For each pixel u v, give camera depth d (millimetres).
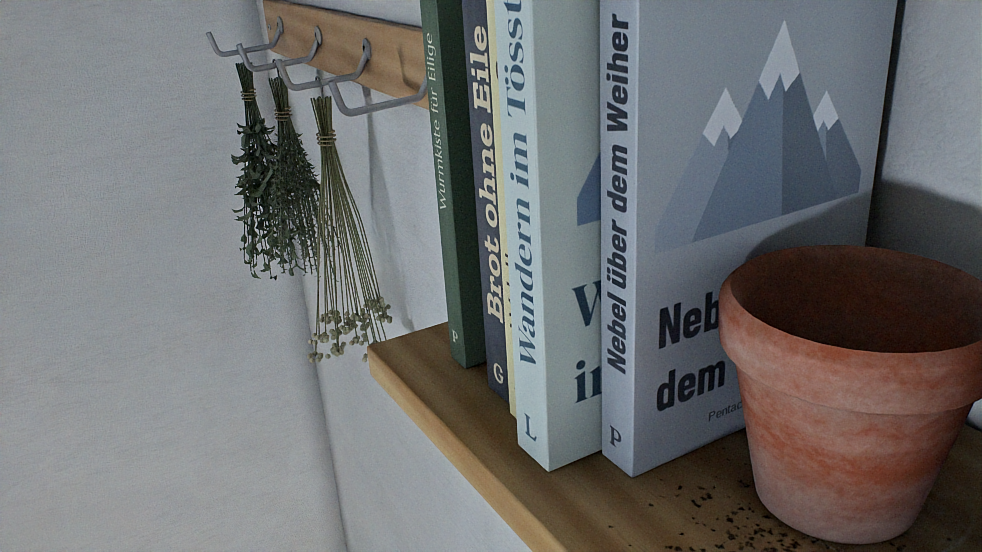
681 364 350
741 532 325
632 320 328
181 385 1365
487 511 934
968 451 363
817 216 363
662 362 344
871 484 295
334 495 1591
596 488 355
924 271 328
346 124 1019
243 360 1405
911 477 295
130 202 1232
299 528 1575
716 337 356
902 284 335
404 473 1175
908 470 292
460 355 453
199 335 1352
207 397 1395
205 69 1224
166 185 1250
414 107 831
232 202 1309
